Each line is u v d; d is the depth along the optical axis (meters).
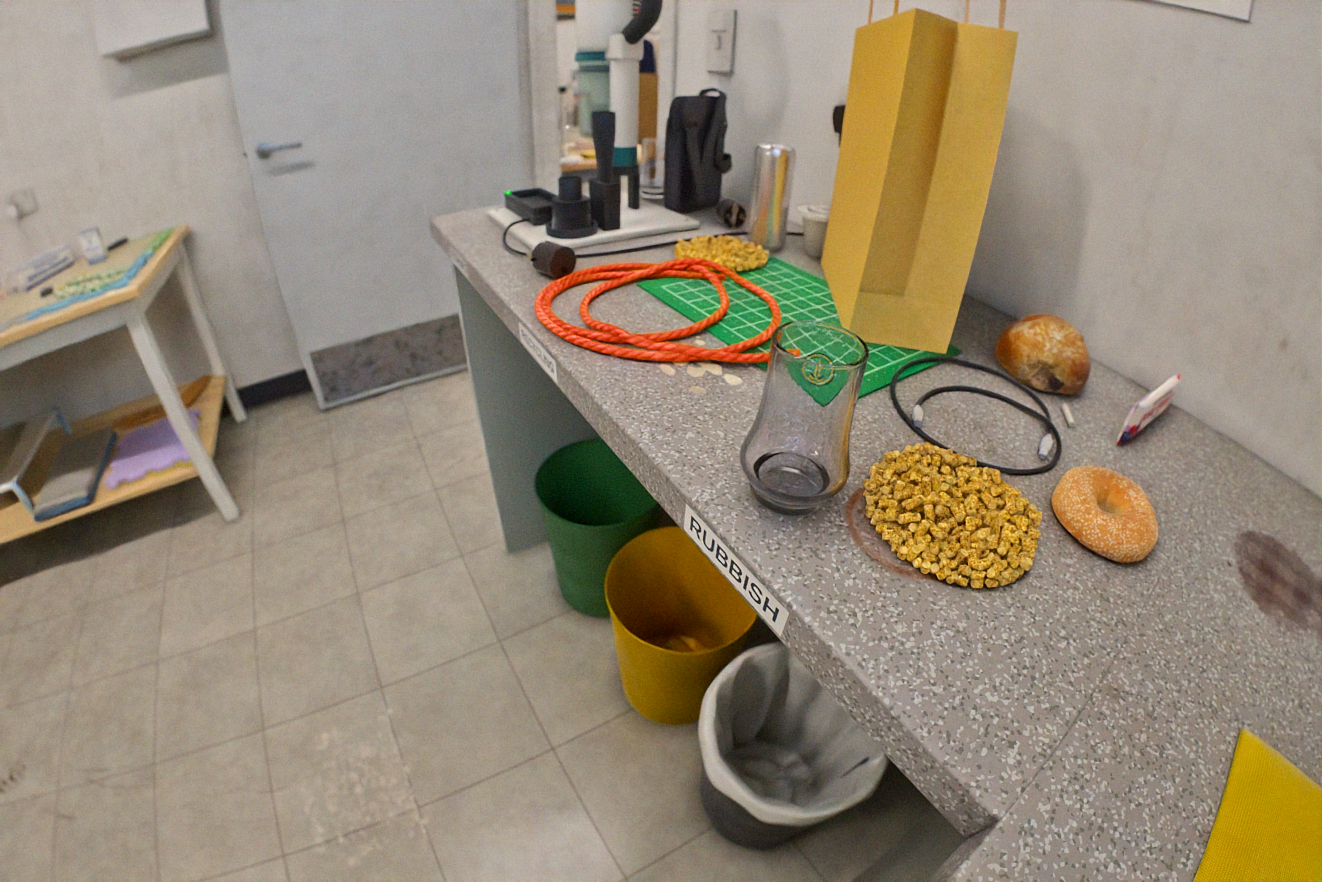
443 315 2.040
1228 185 0.340
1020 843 0.163
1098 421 0.419
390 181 1.676
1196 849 0.136
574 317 0.558
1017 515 0.303
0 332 0.841
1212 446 0.385
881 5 0.604
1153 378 0.467
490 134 1.771
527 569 1.387
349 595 1.279
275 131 1.389
